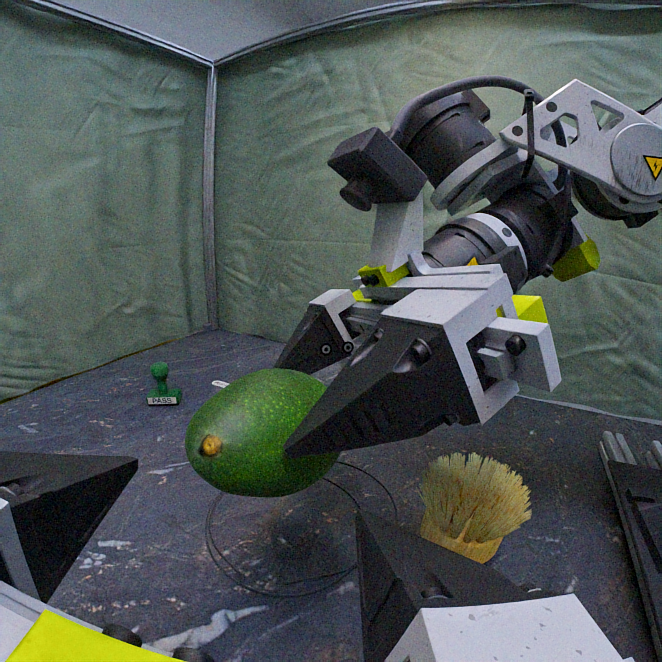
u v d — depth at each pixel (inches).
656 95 11.28
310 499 12.24
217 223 30.33
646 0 9.16
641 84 11.57
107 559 8.28
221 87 25.78
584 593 7.07
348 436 4.47
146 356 25.50
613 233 15.43
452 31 15.86
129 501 10.99
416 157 7.89
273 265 28.24
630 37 10.85
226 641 6.51
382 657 2.16
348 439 4.53
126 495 11.27
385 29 17.89
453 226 6.90
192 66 23.56
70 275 19.76
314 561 9.44
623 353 16.62
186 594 7.74
